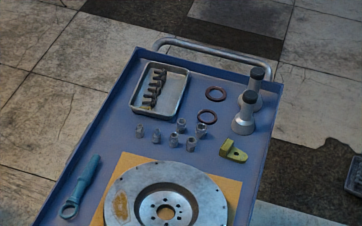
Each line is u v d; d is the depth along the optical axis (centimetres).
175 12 332.8
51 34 305.8
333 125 274.7
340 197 243.0
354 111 283.6
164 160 138.9
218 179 135.7
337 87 296.1
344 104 286.8
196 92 158.2
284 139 264.7
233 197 132.2
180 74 161.9
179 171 132.2
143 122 147.7
